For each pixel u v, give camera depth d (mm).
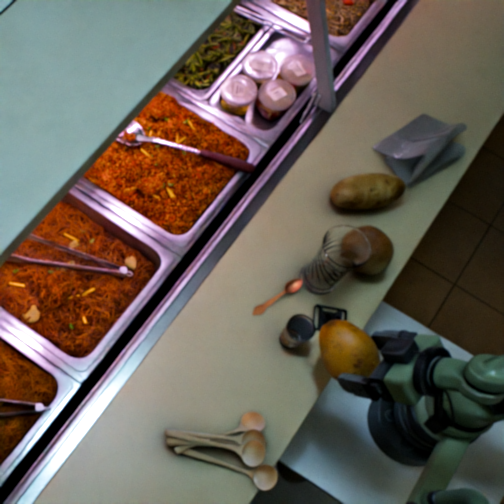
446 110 1106
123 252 1119
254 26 1277
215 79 1229
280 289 978
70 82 635
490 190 2038
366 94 1112
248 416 906
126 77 639
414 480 1072
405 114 1100
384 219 1027
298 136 1075
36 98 627
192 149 1141
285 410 914
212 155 1135
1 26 656
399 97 1112
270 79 1178
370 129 1087
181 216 1106
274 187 1039
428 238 1970
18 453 960
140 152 1162
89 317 1080
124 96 631
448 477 929
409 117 1098
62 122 618
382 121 1093
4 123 615
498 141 2105
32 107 623
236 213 1023
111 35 657
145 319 1166
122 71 642
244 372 931
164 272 1071
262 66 1191
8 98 626
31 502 857
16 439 964
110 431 895
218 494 870
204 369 930
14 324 1030
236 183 1138
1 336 1022
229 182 1137
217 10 674
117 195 1116
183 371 928
